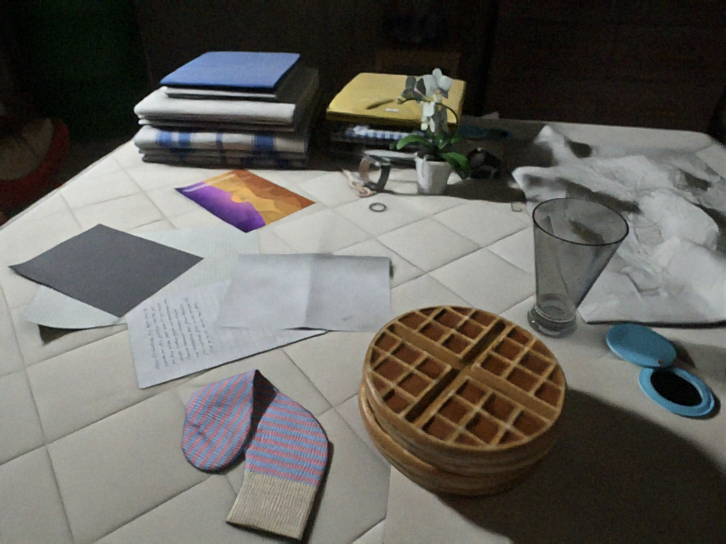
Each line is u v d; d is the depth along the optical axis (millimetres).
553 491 427
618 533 398
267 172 961
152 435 466
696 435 478
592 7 2366
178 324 592
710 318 615
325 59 3102
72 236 754
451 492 415
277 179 936
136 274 673
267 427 471
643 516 410
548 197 872
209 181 921
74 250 718
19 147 1805
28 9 2307
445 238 772
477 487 402
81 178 928
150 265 691
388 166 892
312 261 697
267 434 465
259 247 739
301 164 971
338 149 1004
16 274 671
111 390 510
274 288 653
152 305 620
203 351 556
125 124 2692
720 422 491
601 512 412
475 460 374
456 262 717
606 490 429
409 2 2865
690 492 429
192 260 704
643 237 779
